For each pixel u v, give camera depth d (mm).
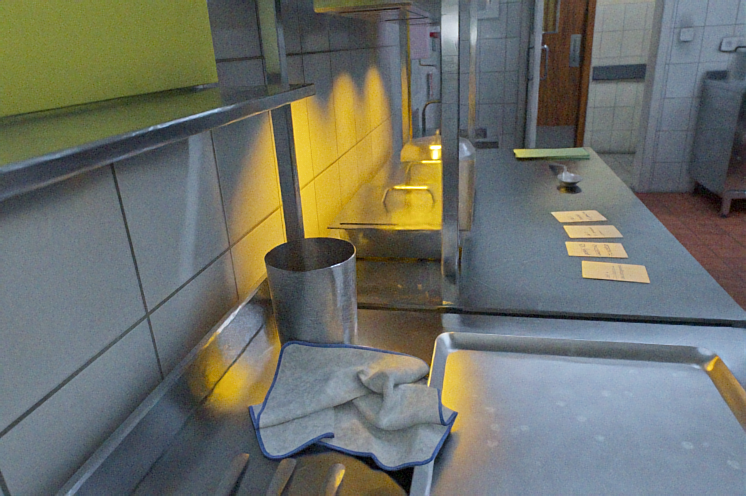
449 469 492
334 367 656
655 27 3957
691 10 3782
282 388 622
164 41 538
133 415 502
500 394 591
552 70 5634
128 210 532
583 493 458
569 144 5875
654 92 4012
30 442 422
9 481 404
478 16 4061
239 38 761
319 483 489
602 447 508
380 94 1792
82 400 476
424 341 710
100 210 493
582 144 5760
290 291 618
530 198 1304
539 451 507
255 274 835
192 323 655
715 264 2943
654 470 478
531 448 511
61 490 419
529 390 595
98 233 491
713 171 3710
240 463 511
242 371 667
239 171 771
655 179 4254
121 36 474
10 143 271
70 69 417
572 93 5677
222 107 395
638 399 570
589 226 1089
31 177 228
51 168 238
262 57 841
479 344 680
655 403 563
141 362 558
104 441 505
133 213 539
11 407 404
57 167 241
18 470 411
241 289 787
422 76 2964
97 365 494
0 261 391
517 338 672
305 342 641
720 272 2845
